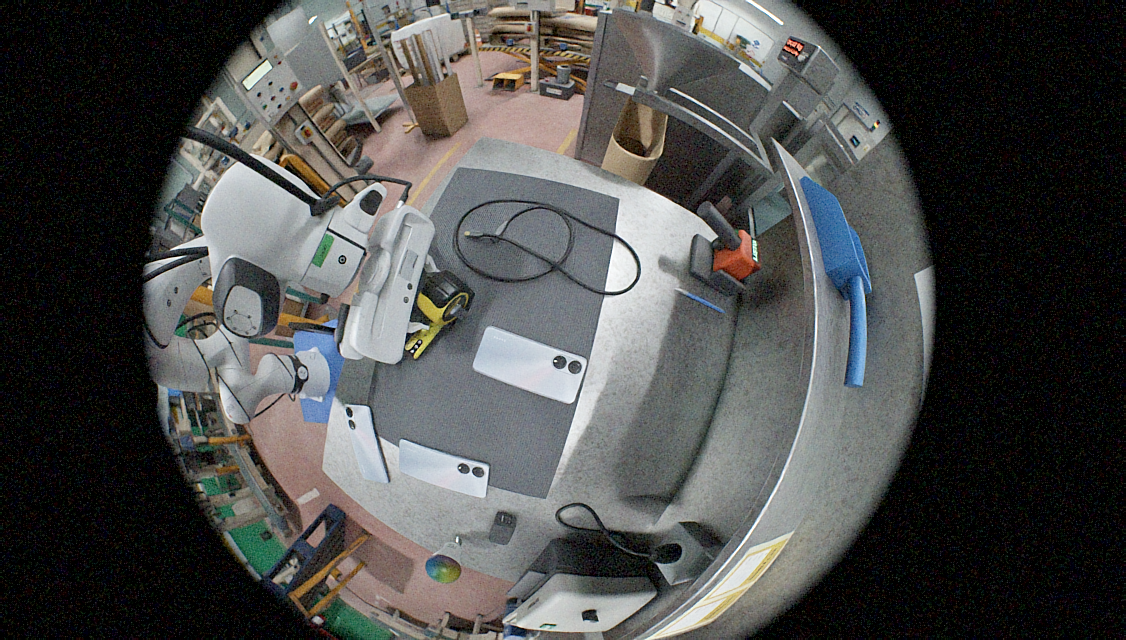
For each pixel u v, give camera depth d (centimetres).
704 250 37.5
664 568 13.9
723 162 53.9
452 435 31.5
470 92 178.4
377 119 175.4
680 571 11.4
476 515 28.1
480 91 178.3
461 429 31.8
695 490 24.8
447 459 29.7
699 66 18.9
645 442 31.6
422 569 75.5
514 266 37.9
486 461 30.7
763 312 28.9
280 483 76.0
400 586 63.0
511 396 33.3
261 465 75.2
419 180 144.9
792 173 13.4
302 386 38.7
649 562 19.7
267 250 8.6
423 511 27.6
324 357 51.2
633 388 33.8
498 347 34.1
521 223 39.8
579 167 43.7
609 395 33.6
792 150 29.4
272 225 8.2
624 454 31.2
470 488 28.6
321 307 121.8
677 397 33.3
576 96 174.8
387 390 32.8
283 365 33.3
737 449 22.1
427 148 154.1
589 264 38.1
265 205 7.1
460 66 206.0
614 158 45.2
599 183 42.7
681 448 31.0
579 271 37.8
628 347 35.3
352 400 32.2
